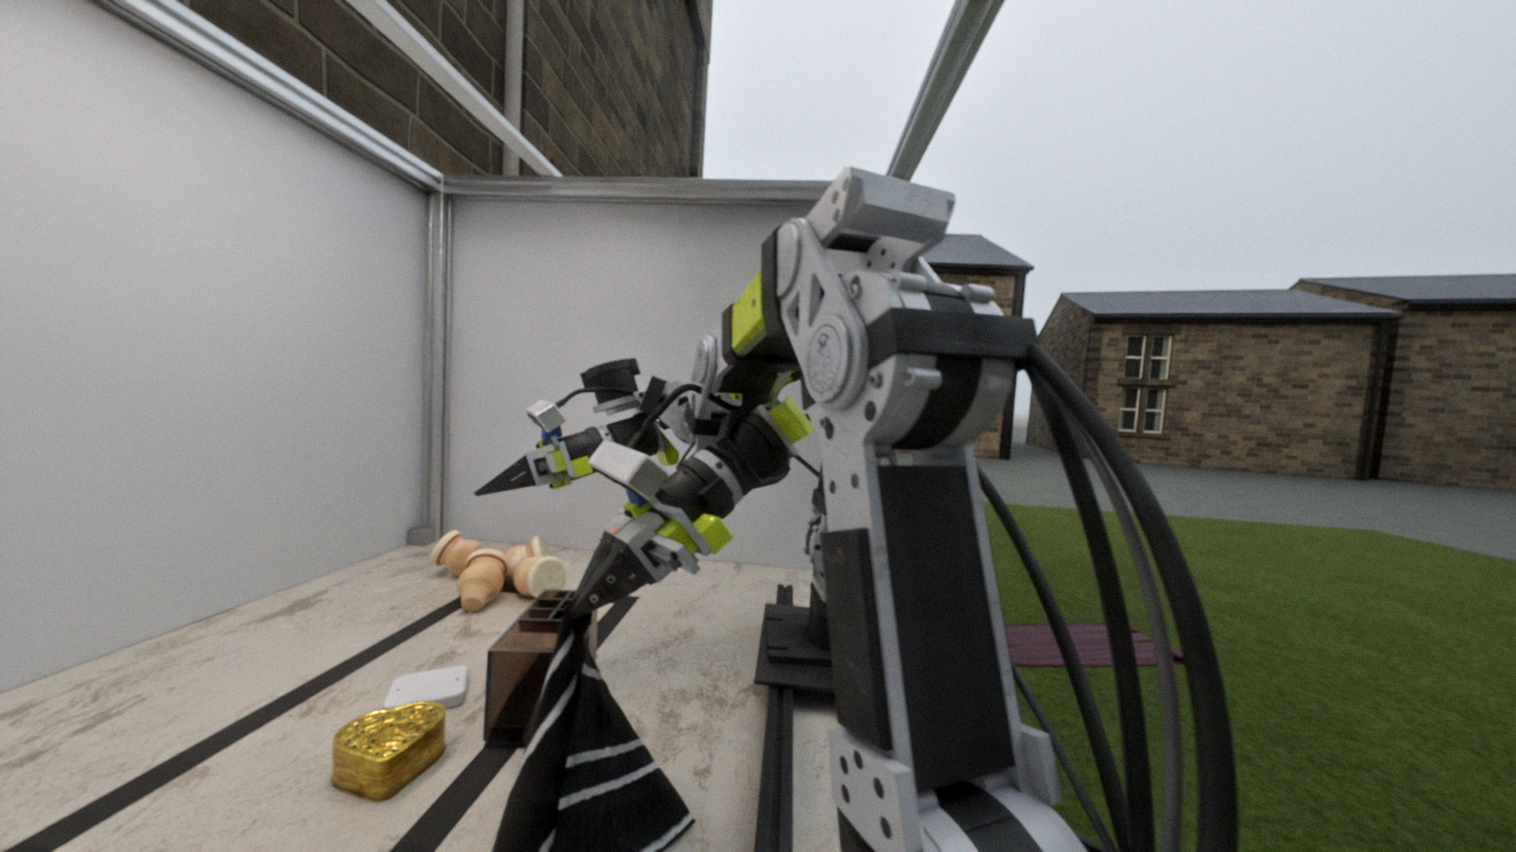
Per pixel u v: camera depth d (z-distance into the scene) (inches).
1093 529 7.28
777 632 27.17
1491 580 154.30
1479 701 81.60
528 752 12.99
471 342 45.15
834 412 9.20
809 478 42.71
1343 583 142.29
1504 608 128.64
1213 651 4.74
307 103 31.04
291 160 31.76
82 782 16.96
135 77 24.21
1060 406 7.31
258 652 25.45
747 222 42.03
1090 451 6.63
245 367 29.86
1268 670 88.02
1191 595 4.99
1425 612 122.26
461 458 45.88
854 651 7.96
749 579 39.91
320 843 15.24
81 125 22.52
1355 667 91.07
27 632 21.86
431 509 44.76
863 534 7.99
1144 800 6.44
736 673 26.06
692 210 42.45
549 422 21.65
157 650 25.11
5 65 20.30
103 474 23.97
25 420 21.42
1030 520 204.29
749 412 17.96
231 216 28.63
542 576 32.84
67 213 22.26
